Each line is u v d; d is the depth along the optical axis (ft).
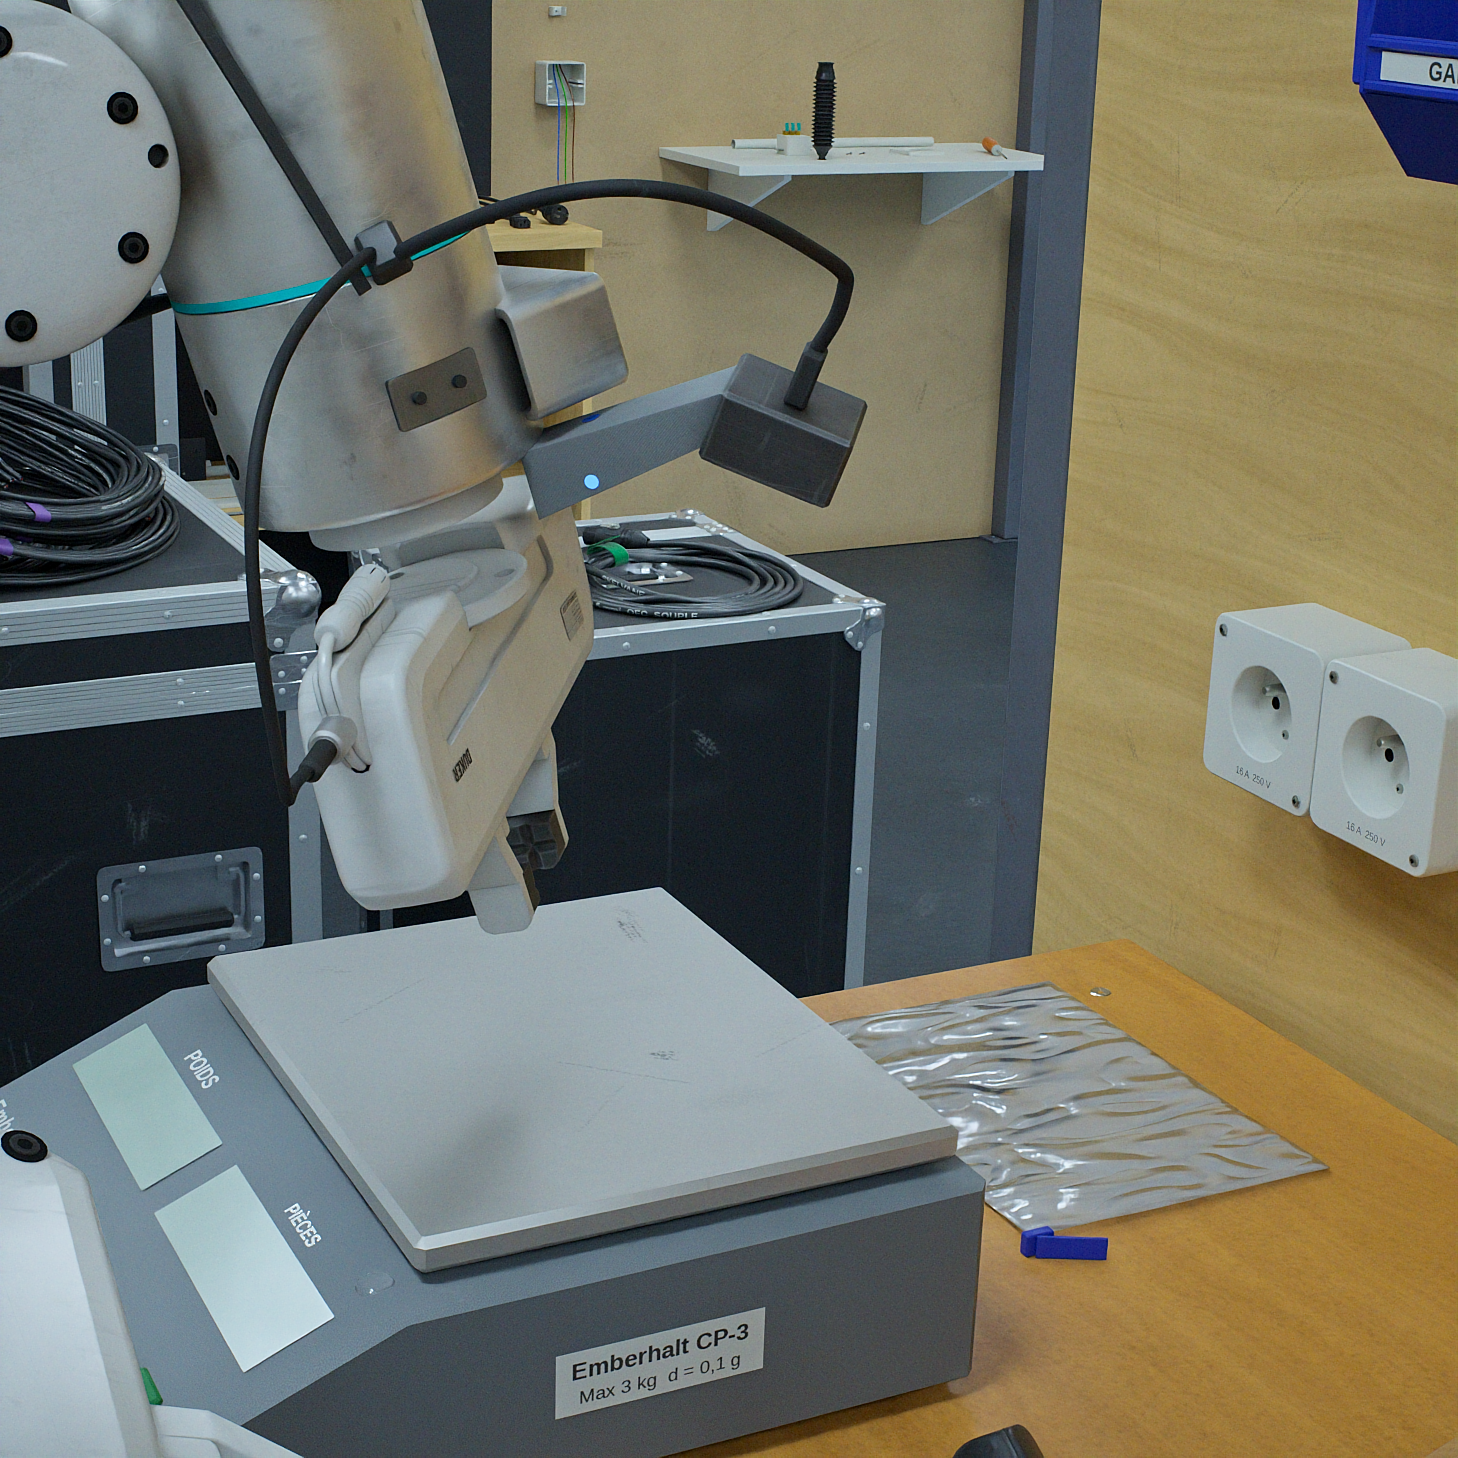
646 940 3.082
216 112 2.284
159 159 2.272
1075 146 3.931
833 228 17.324
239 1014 2.881
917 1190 2.611
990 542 18.507
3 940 7.659
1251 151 3.548
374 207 2.343
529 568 2.800
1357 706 3.246
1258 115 3.525
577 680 7.815
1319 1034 3.642
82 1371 1.233
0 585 7.533
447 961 3.003
